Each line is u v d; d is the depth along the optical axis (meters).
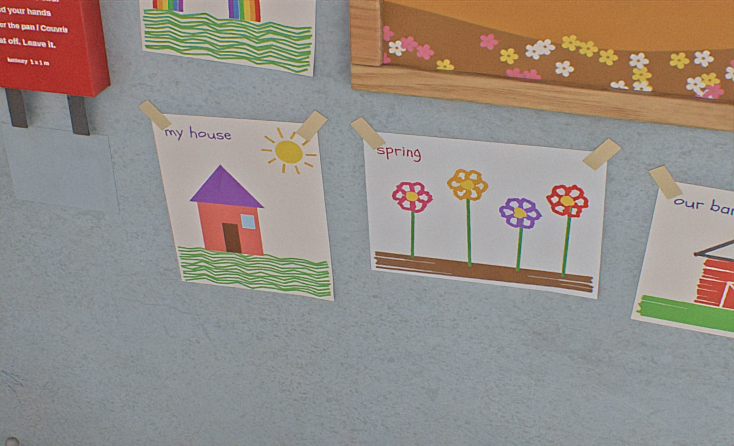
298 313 1.585
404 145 1.388
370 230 1.471
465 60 1.294
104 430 1.849
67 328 1.742
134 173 1.536
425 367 1.571
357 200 1.453
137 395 1.777
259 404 1.706
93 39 1.408
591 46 1.240
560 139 1.322
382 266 1.497
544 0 1.227
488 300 1.478
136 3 1.390
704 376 1.443
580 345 1.474
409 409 1.622
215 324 1.643
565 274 1.420
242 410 1.724
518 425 1.579
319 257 1.520
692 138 1.272
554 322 1.466
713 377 1.440
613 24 1.219
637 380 1.477
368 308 1.543
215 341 1.662
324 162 1.436
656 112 1.245
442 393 1.588
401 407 1.625
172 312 1.656
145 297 1.656
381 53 1.312
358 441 1.688
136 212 1.572
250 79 1.402
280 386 1.673
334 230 1.489
